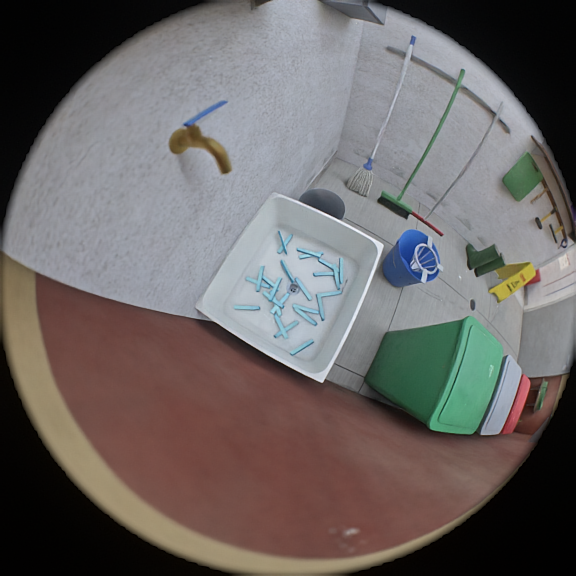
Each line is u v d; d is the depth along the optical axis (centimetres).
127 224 22.2
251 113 32.0
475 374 32.2
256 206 65.3
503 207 59.8
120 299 26.7
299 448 18.1
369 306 100.1
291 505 7.2
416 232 85.0
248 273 83.5
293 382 53.6
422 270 78.1
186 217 36.3
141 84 7.1
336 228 70.0
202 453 10.1
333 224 68.7
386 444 26.3
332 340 64.8
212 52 10.1
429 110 50.8
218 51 10.6
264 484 9.3
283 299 79.3
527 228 46.0
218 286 65.6
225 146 33.4
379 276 104.8
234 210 53.6
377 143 83.5
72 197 9.3
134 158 16.4
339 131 101.5
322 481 11.8
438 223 117.8
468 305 99.5
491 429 22.8
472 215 91.9
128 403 9.5
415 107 55.5
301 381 60.0
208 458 9.9
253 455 13.3
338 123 89.5
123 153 13.9
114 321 19.4
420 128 67.5
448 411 30.0
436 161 81.1
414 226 115.5
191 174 30.3
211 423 15.5
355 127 96.5
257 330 76.9
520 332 88.1
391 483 11.5
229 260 64.4
